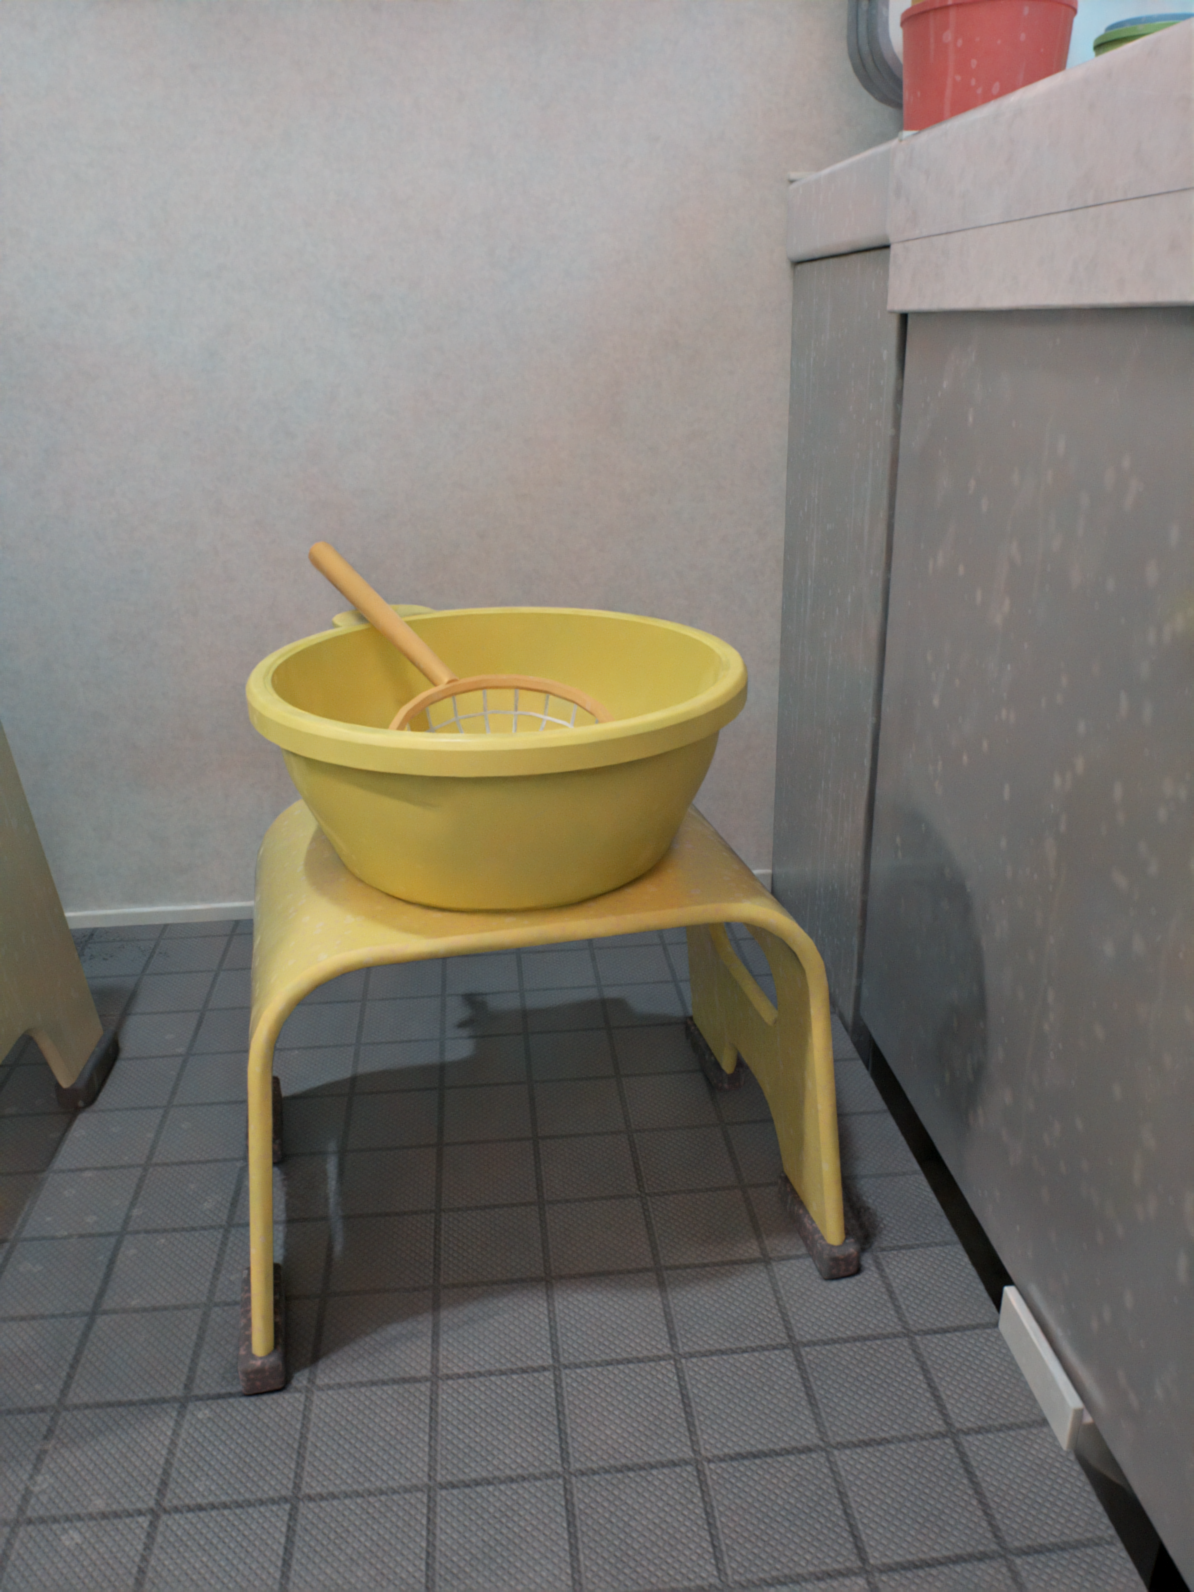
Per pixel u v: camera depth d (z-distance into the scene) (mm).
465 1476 425
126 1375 467
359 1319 494
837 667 676
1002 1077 487
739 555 779
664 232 704
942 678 528
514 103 671
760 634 800
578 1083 647
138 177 665
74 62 641
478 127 674
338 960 418
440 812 405
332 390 717
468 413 730
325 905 455
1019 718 454
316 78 656
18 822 600
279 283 692
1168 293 327
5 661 754
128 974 761
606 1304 500
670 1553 397
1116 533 377
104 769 787
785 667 791
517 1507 413
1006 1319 477
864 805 642
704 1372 467
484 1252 530
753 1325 489
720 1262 522
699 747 441
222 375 707
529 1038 689
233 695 778
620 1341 482
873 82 628
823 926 734
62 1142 603
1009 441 448
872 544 604
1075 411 398
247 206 676
